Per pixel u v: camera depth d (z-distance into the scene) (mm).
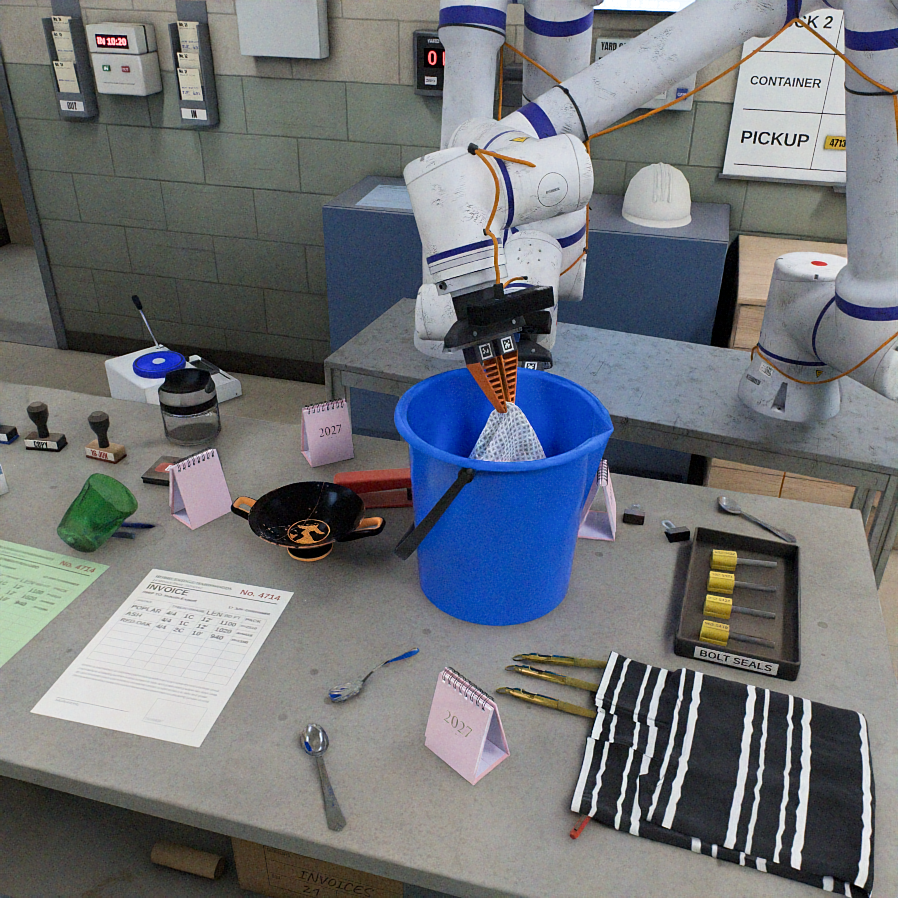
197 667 1108
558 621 1190
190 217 3592
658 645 1153
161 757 988
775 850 885
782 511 1422
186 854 1614
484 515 1080
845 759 976
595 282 2807
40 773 977
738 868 880
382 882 1472
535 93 1567
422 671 1107
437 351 1958
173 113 3391
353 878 1489
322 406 1495
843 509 1429
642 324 2833
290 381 3840
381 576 1268
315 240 3494
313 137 3290
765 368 1743
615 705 1048
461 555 1127
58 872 1623
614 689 1072
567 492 1097
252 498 1325
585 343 2043
